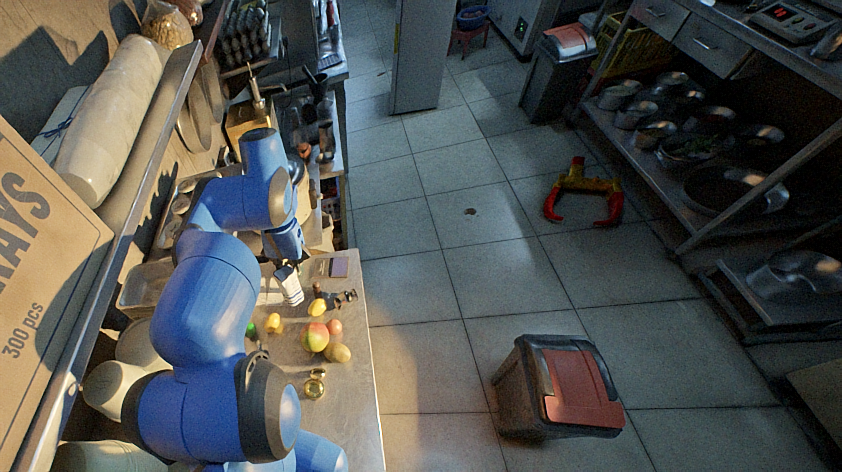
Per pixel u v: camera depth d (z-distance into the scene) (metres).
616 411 1.034
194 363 0.298
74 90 0.584
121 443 0.474
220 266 0.321
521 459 1.444
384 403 1.741
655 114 1.922
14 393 0.257
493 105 2.661
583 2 2.426
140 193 0.420
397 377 1.789
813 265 1.271
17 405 0.259
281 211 0.506
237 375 0.292
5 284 0.254
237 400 0.282
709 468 1.247
